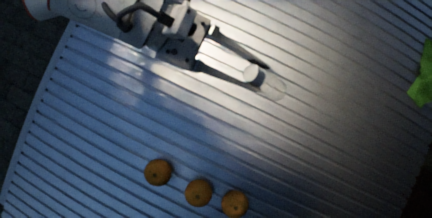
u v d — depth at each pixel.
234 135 0.772
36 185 0.775
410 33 0.774
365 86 0.770
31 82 1.580
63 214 0.771
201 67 0.382
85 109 0.780
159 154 0.773
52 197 0.785
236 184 0.767
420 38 0.773
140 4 0.270
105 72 0.783
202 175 0.769
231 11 0.784
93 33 0.800
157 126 0.776
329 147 0.768
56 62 0.790
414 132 0.763
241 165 0.769
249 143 0.770
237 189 0.779
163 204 0.768
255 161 0.768
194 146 0.772
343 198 0.761
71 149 0.777
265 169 0.767
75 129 0.779
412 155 0.761
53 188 0.774
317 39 0.777
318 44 0.777
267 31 0.781
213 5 0.797
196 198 0.692
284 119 0.771
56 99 0.783
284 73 0.775
